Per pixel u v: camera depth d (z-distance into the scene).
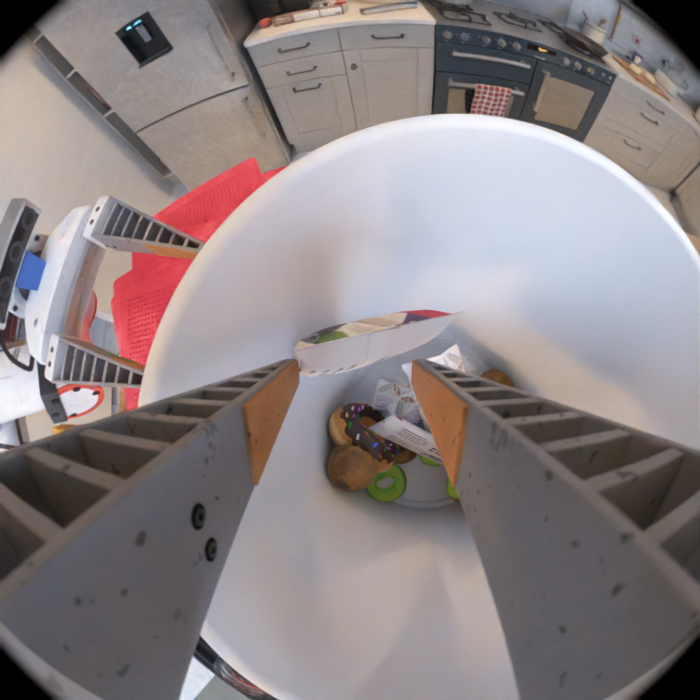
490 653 0.107
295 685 0.077
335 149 0.103
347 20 0.690
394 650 0.123
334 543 0.227
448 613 0.164
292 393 0.099
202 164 1.433
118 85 0.694
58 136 0.700
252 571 0.130
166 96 0.882
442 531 0.320
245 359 0.158
